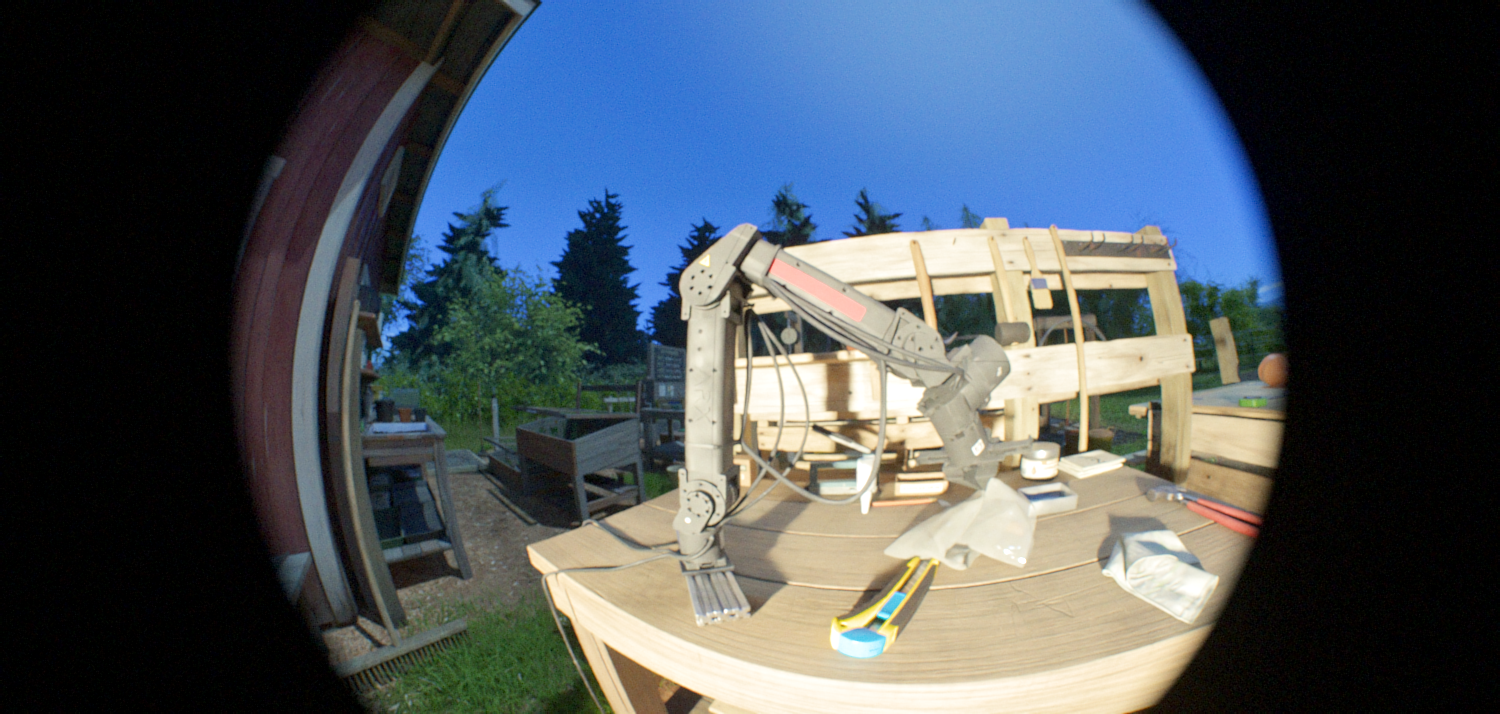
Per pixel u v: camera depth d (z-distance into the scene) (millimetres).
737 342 1002
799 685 156
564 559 324
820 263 892
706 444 342
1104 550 161
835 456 1211
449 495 899
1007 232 659
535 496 2296
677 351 5368
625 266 16112
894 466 1004
